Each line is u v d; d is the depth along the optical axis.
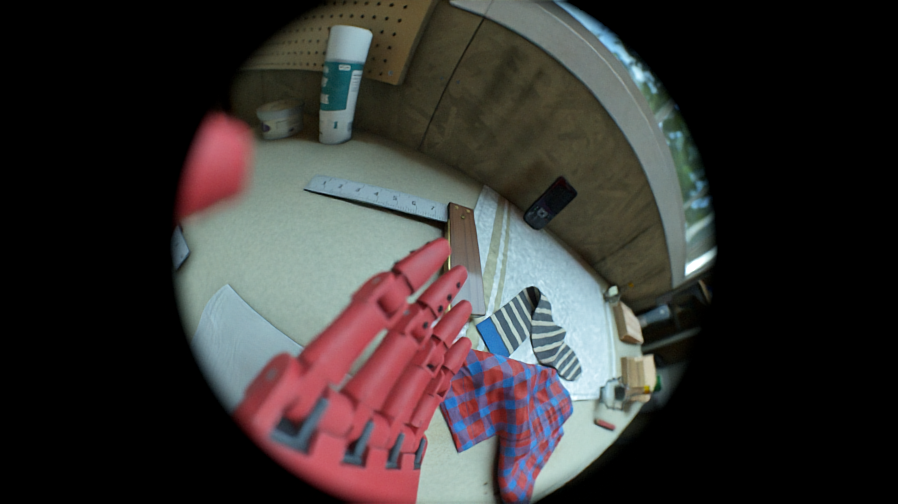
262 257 0.103
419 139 0.295
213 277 0.062
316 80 0.188
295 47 0.103
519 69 0.152
